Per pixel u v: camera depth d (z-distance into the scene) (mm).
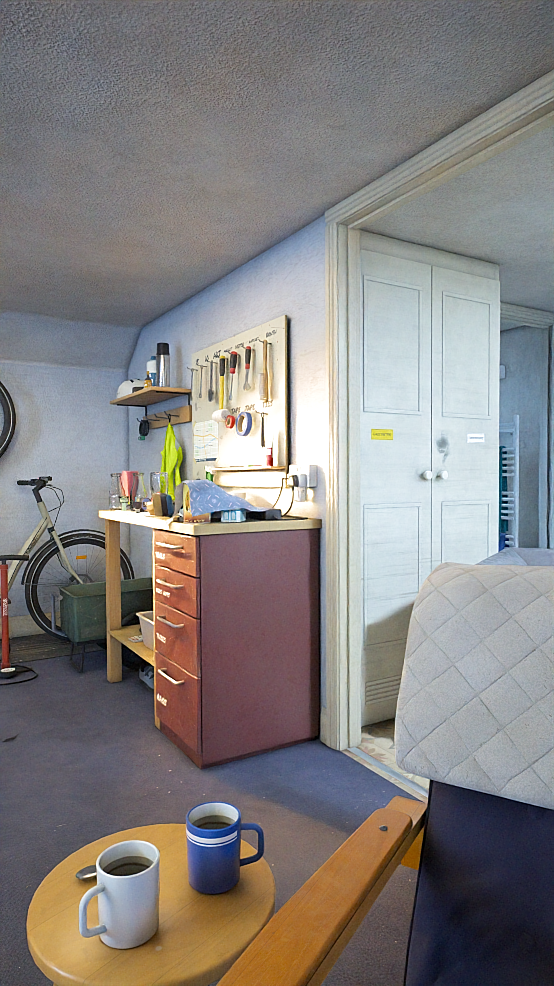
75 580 4323
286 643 2396
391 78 1579
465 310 2837
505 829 872
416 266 2678
